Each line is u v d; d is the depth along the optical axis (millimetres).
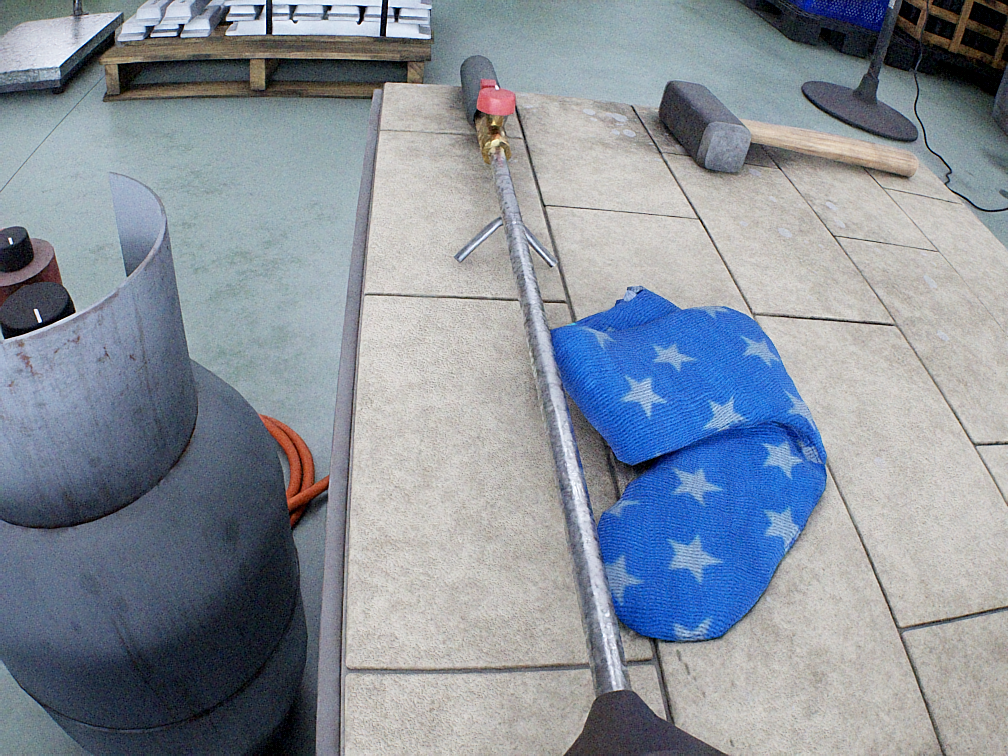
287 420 1097
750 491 335
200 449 478
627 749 177
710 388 358
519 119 639
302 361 1194
